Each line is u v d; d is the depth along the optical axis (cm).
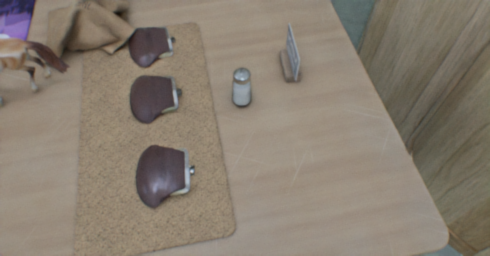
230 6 91.6
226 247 60.2
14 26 86.9
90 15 80.3
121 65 80.5
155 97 73.6
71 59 82.0
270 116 74.0
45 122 73.0
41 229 61.6
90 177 66.3
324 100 76.2
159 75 79.1
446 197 112.0
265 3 92.3
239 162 68.5
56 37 78.9
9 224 62.1
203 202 63.8
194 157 68.5
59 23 81.3
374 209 63.7
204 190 65.0
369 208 63.8
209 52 83.3
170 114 73.7
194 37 85.2
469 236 111.6
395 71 122.0
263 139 71.2
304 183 66.3
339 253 59.7
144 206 63.4
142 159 66.6
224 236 60.8
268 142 70.8
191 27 87.0
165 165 65.6
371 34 113.3
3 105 75.2
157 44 81.5
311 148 70.1
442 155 109.9
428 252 60.5
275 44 84.7
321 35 86.3
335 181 66.5
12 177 66.7
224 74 79.8
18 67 70.4
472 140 96.3
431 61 113.6
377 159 68.9
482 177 96.3
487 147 91.8
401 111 135.7
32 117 73.6
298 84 78.4
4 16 88.7
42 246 60.1
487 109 89.8
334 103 75.8
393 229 61.9
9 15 88.9
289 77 77.2
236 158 68.9
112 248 59.6
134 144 70.0
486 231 105.0
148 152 67.3
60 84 78.2
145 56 79.7
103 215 62.5
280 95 76.9
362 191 65.5
